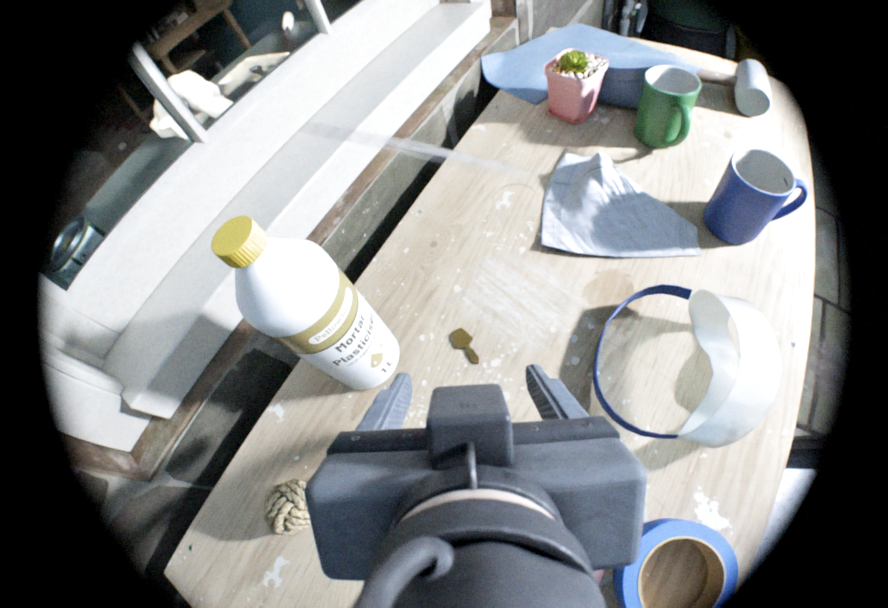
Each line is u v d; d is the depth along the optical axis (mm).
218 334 432
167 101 366
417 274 485
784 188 354
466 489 109
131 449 399
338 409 417
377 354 372
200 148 423
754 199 346
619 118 555
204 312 404
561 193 500
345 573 129
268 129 489
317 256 272
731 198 371
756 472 301
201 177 434
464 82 631
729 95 541
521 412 376
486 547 75
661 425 342
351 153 512
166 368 383
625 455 127
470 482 106
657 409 350
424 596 66
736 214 377
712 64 588
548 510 109
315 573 337
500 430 126
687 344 373
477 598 62
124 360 390
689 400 347
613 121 554
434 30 613
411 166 591
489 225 501
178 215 426
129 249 387
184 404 415
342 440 161
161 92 355
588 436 146
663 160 497
